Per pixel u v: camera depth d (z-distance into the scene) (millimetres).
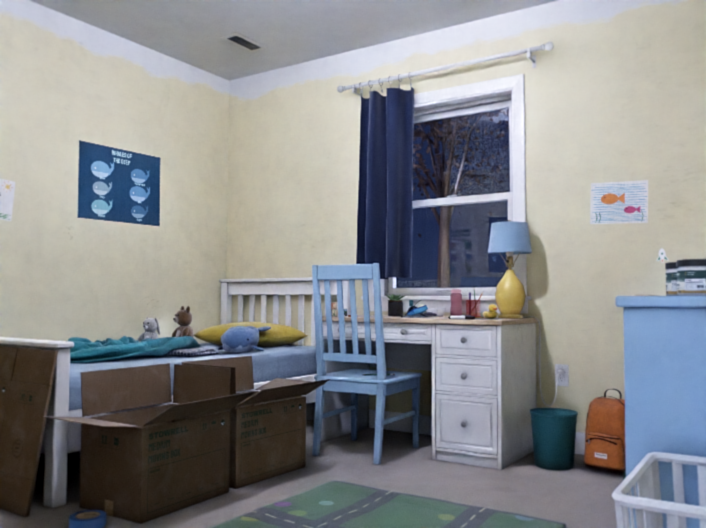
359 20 3871
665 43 3288
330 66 4432
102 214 3985
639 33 3359
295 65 4600
